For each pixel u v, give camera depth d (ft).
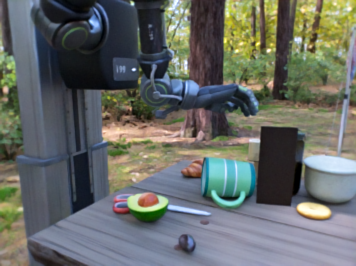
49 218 2.621
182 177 2.624
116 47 2.331
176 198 2.206
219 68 15.836
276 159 2.012
